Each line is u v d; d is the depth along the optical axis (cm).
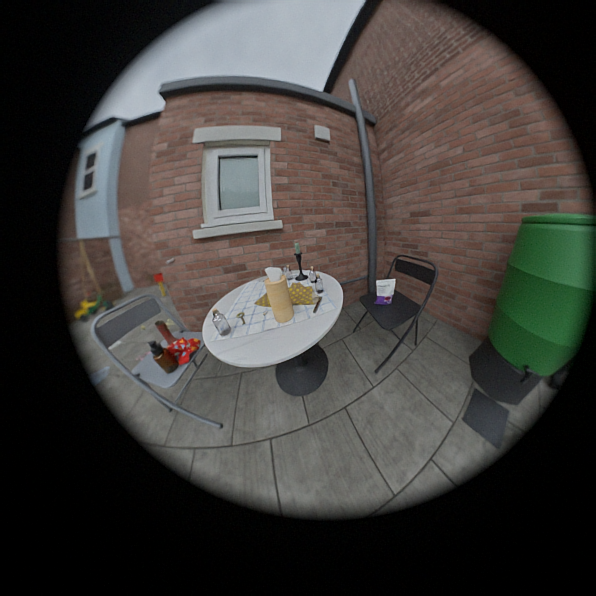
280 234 90.3
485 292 48.3
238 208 76.5
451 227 71.1
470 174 48.8
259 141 71.0
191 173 51.9
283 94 65.8
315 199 98.9
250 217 82.8
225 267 73.8
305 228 98.7
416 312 55.7
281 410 33.8
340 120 95.8
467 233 60.0
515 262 22.5
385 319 57.2
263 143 74.5
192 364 44.3
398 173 107.6
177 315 90.5
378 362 61.0
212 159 59.8
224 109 49.5
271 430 22.9
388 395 38.6
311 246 103.2
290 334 28.4
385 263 150.3
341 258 119.4
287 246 94.0
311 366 62.0
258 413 29.8
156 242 45.3
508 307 22.2
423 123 64.4
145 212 131.7
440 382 34.8
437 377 38.4
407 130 80.8
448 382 32.6
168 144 36.1
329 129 93.1
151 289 137.7
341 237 115.9
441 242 80.8
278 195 84.8
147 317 25.1
